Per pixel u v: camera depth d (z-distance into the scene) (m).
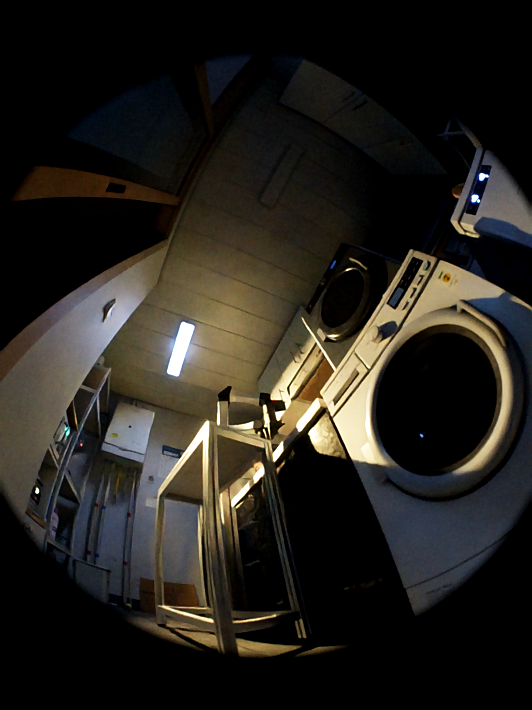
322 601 0.453
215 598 0.361
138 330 2.087
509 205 0.315
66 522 1.016
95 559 0.891
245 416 2.929
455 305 0.439
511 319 0.290
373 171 1.585
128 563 1.067
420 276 0.554
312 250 1.966
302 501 0.785
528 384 0.233
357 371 0.727
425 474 0.368
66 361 0.584
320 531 0.638
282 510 0.754
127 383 2.384
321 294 1.184
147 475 1.862
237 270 1.967
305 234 1.878
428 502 0.352
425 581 0.241
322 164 1.536
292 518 0.792
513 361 0.256
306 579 0.567
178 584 1.110
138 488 1.621
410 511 0.380
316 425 0.883
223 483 1.150
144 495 1.677
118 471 1.719
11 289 0.331
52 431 0.521
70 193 0.299
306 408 1.948
